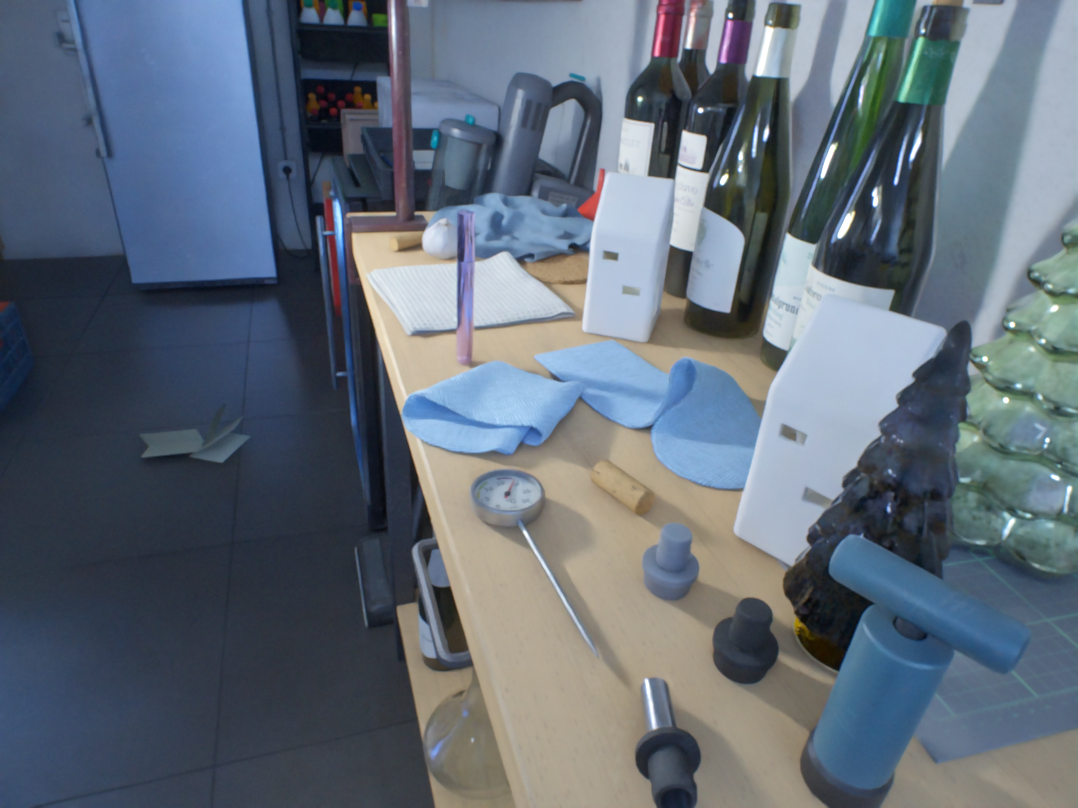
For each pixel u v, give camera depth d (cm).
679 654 34.8
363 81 330.0
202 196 288.7
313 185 357.3
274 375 246.3
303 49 302.1
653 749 28.1
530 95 114.3
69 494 182.2
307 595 156.9
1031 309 39.6
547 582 38.7
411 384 57.7
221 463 198.6
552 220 95.1
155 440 200.3
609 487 45.2
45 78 301.4
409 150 92.0
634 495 43.7
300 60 328.3
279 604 154.0
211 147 281.0
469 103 179.8
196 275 303.1
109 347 257.3
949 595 23.4
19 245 329.2
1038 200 51.5
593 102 120.4
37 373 237.0
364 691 136.0
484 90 194.7
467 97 186.8
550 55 143.6
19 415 213.5
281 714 130.4
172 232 291.8
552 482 46.9
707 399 55.2
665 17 73.6
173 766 120.2
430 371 60.0
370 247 89.0
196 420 217.5
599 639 35.3
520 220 97.1
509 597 37.5
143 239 289.6
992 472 41.2
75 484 186.0
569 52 133.9
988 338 56.6
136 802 114.4
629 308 66.6
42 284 306.3
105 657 138.8
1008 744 31.3
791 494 38.9
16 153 311.3
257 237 303.4
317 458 203.7
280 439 211.2
